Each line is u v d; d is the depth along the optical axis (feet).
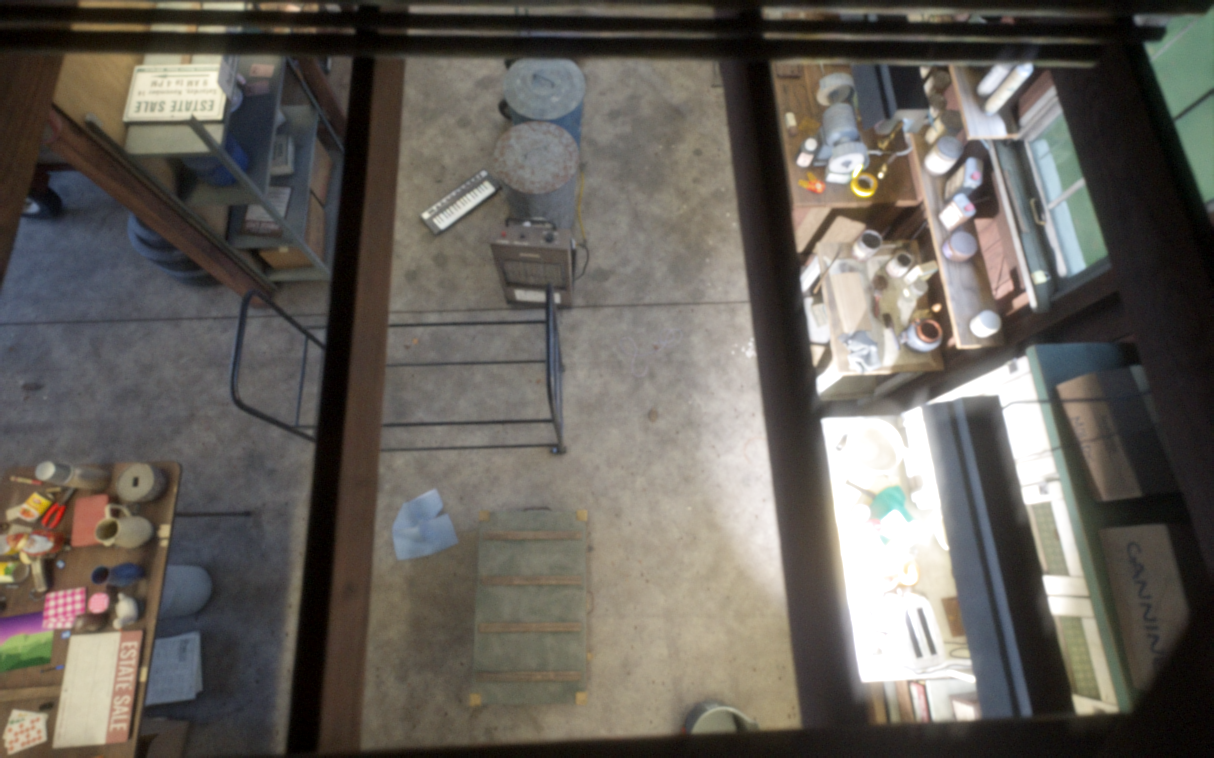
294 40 3.017
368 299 2.889
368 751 2.172
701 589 10.906
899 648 7.611
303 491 11.287
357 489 2.669
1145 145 3.133
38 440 11.477
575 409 11.842
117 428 11.571
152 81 8.606
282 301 12.398
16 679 8.116
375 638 10.571
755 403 11.943
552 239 10.071
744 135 3.234
